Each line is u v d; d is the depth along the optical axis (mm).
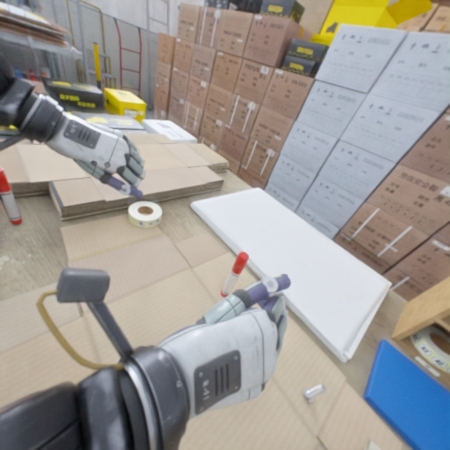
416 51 1273
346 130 1583
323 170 1776
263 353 180
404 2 1648
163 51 3017
